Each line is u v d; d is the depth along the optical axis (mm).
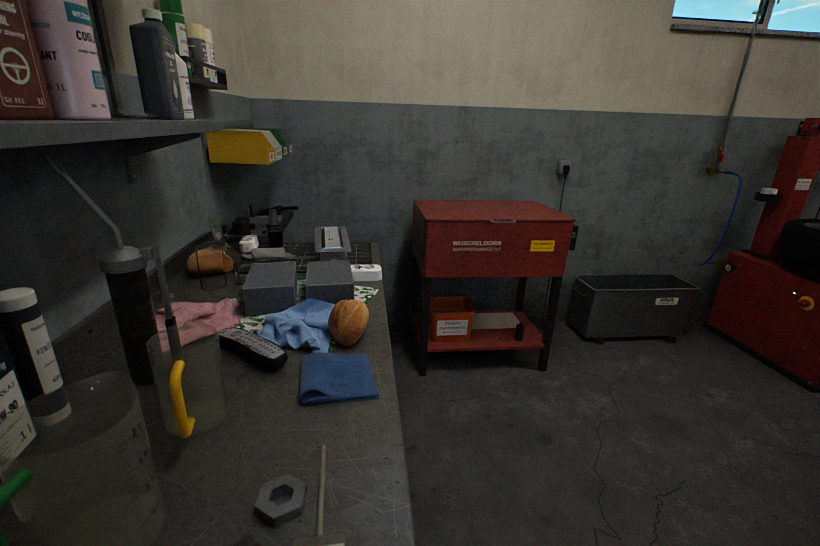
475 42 2378
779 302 2547
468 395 2232
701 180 2836
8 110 561
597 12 2394
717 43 2529
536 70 2468
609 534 1496
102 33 988
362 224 2681
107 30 1006
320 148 2487
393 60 2363
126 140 1083
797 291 2441
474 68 2426
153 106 955
